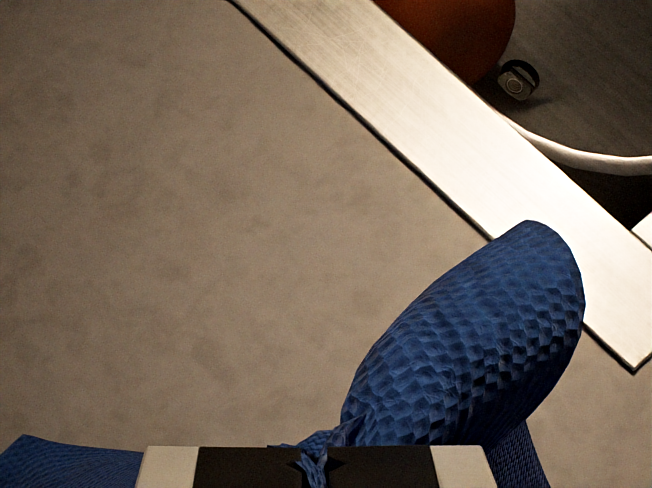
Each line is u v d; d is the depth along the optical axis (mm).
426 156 386
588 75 589
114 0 408
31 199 384
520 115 582
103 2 408
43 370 365
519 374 178
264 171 386
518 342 177
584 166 385
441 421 170
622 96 585
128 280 375
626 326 366
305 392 362
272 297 372
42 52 401
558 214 379
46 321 370
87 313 371
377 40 400
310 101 394
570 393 361
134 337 368
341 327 369
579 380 363
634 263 373
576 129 579
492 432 182
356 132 391
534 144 387
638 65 590
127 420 360
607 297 369
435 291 182
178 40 402
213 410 361
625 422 358
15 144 390
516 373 177
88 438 358
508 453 262
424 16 545
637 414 359
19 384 364
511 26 564
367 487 147
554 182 382
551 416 359
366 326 369
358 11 403
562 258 185
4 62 400
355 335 368
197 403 361
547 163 384
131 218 381
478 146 387
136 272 375
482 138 388
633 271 372
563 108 583
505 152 386
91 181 386
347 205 382
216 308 371
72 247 378
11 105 395
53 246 379
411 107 391
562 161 386
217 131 391
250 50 401
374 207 382
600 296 370
